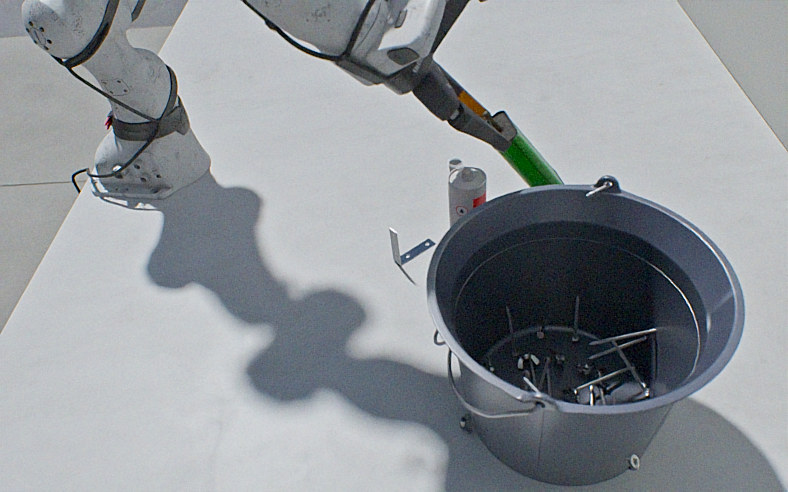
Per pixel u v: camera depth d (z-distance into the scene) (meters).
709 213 1.038
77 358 0.918
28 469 0.797
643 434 0.652
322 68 1.476
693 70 1.354
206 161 1.223
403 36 0.609
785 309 0.889
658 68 1.370
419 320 0.922
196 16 1.733
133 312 0.974
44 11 0.898
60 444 0.819
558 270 0.824
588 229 0.774
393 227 1.069
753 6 1.225
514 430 0.664
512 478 0.744
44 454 0.811
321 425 0.812
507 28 1.552
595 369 0.838
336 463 0.773
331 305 0.955
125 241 1.092
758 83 1.225
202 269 1.030
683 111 1.249
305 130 1.297
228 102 1.397
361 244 1.045
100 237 1.105
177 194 1.176
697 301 0.682
